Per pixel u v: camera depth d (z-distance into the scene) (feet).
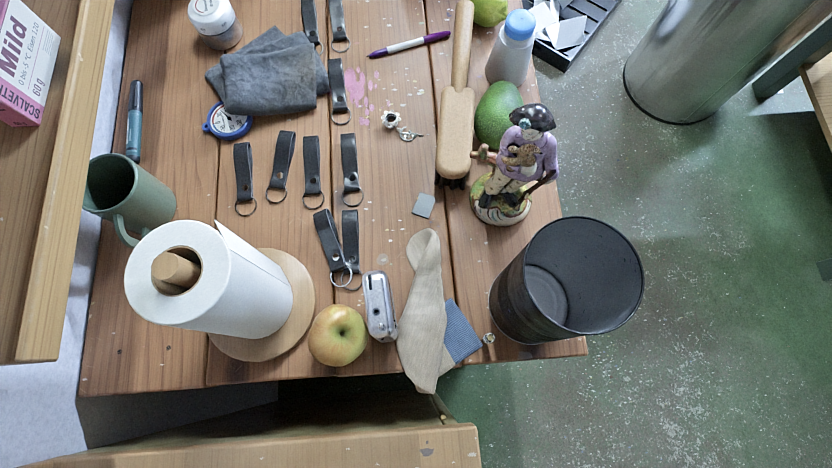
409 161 2.090
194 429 2.295
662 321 4.588
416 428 1.672
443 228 1.989
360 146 2.118
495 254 1.950
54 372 1.718
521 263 1.316
